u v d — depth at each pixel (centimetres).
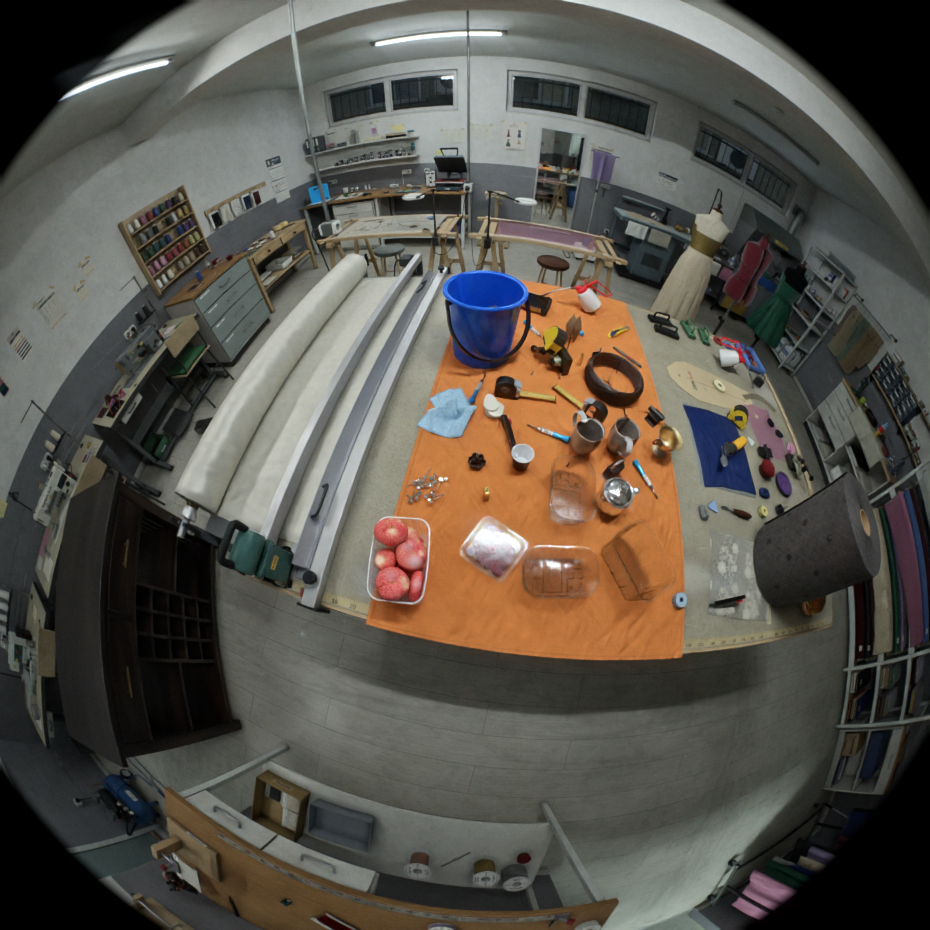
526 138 227.8
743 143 104.2
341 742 112.3
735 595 63.1
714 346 119.1
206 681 112.3
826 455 174.1
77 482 101.3
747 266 146.4
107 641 55.0
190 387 237.8
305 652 135.8
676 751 97.0
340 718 119.2
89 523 73.1
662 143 171.4
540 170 265.6
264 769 84.2
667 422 93.1
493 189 306.0
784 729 78.1
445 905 38.8
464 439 89.7
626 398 90.7
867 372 111.8
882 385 89.0
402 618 66.5
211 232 189.1
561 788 97.0
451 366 104.6
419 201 336.6
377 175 299.4
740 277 159.3
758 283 239.6
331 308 117.3
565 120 191.0
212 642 124.4
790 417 215.0
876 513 92.4
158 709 76.3
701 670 120.1
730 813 55.0
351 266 124.6
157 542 121.7
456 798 97.5
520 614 66.5
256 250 230.6
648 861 52.7
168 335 166.1
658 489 80.8
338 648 138.0
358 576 71.4
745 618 59.1
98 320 110.0
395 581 58.4
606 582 69.0
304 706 120.8
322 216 354.8
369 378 97.2
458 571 71.8
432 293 124.5
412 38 72.6
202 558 148.4
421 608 67.6
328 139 238.9
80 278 76.0
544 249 356.4
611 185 255.9
